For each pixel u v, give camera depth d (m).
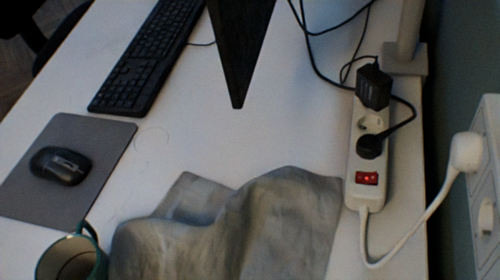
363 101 0.683
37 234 0.661
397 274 0.543
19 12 1.331
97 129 0.787
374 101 0.655
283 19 0.933
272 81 0.809
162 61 0.866
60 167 0.700
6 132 0.823
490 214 0.360
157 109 0.804
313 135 0.710
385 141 0.631
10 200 0.707
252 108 0.771
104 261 0.526
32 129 0.818
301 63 0.831
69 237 0.537
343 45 0.848
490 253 0.324
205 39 0.926
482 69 0.537
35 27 1.522
